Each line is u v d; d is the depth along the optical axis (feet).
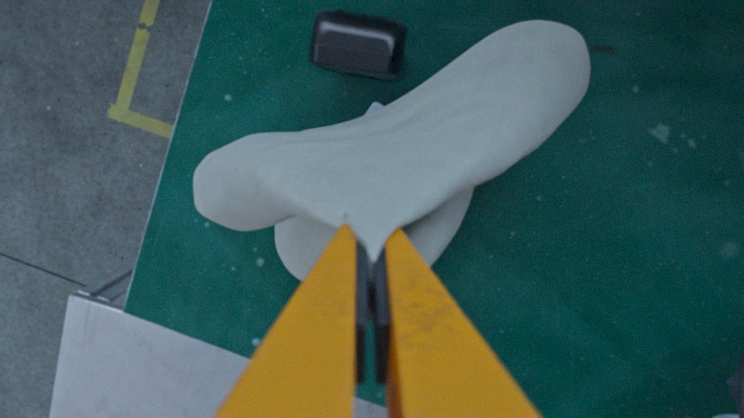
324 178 0.433
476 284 1.401
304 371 0.225
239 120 1.354
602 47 1.282
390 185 0.420
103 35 3.852
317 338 0.248
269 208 0.554
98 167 4.029
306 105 1.340
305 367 0.228
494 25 1.285
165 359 2.061
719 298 1.377
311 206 0.412
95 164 4.026
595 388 1.437
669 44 1.273
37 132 4.003
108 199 4.070
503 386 0.221
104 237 4.126
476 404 0.210
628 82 1.293
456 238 1.382
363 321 0.283
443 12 1.285
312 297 0.282
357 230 0.360
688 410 1.437
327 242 0.549
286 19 1.305
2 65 3.924
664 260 1.367
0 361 4.364
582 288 1.390
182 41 3.834
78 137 3.995
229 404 0.205
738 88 1.283
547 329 1.414
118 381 2.088
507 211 1.363
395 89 1.323
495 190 1.355
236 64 1.330
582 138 1.322
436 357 0.238
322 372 0.225
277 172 0.481
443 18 1.287
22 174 4.067
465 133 0.524
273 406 0.205
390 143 0.540
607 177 1.336
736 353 1.402
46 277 4.209
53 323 4.278
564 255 1.377
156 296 1.449
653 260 1.368
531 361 1.432
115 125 3.965
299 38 1.311
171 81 3.888
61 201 4.091
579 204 1.351
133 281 1.445
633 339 1.408
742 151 1.309
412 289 0.294
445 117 0.583
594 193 1.345
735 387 1.098
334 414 0.202
